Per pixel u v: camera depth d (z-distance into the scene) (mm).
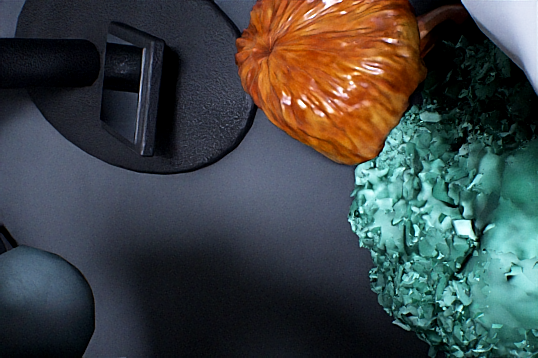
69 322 105
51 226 313
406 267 195
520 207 163
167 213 276
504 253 164
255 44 207
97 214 297
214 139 253
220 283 265
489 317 168
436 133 193
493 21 50
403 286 193
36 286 104
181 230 273
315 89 194
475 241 176
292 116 198
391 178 201
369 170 203
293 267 247
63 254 311
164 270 280
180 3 255
